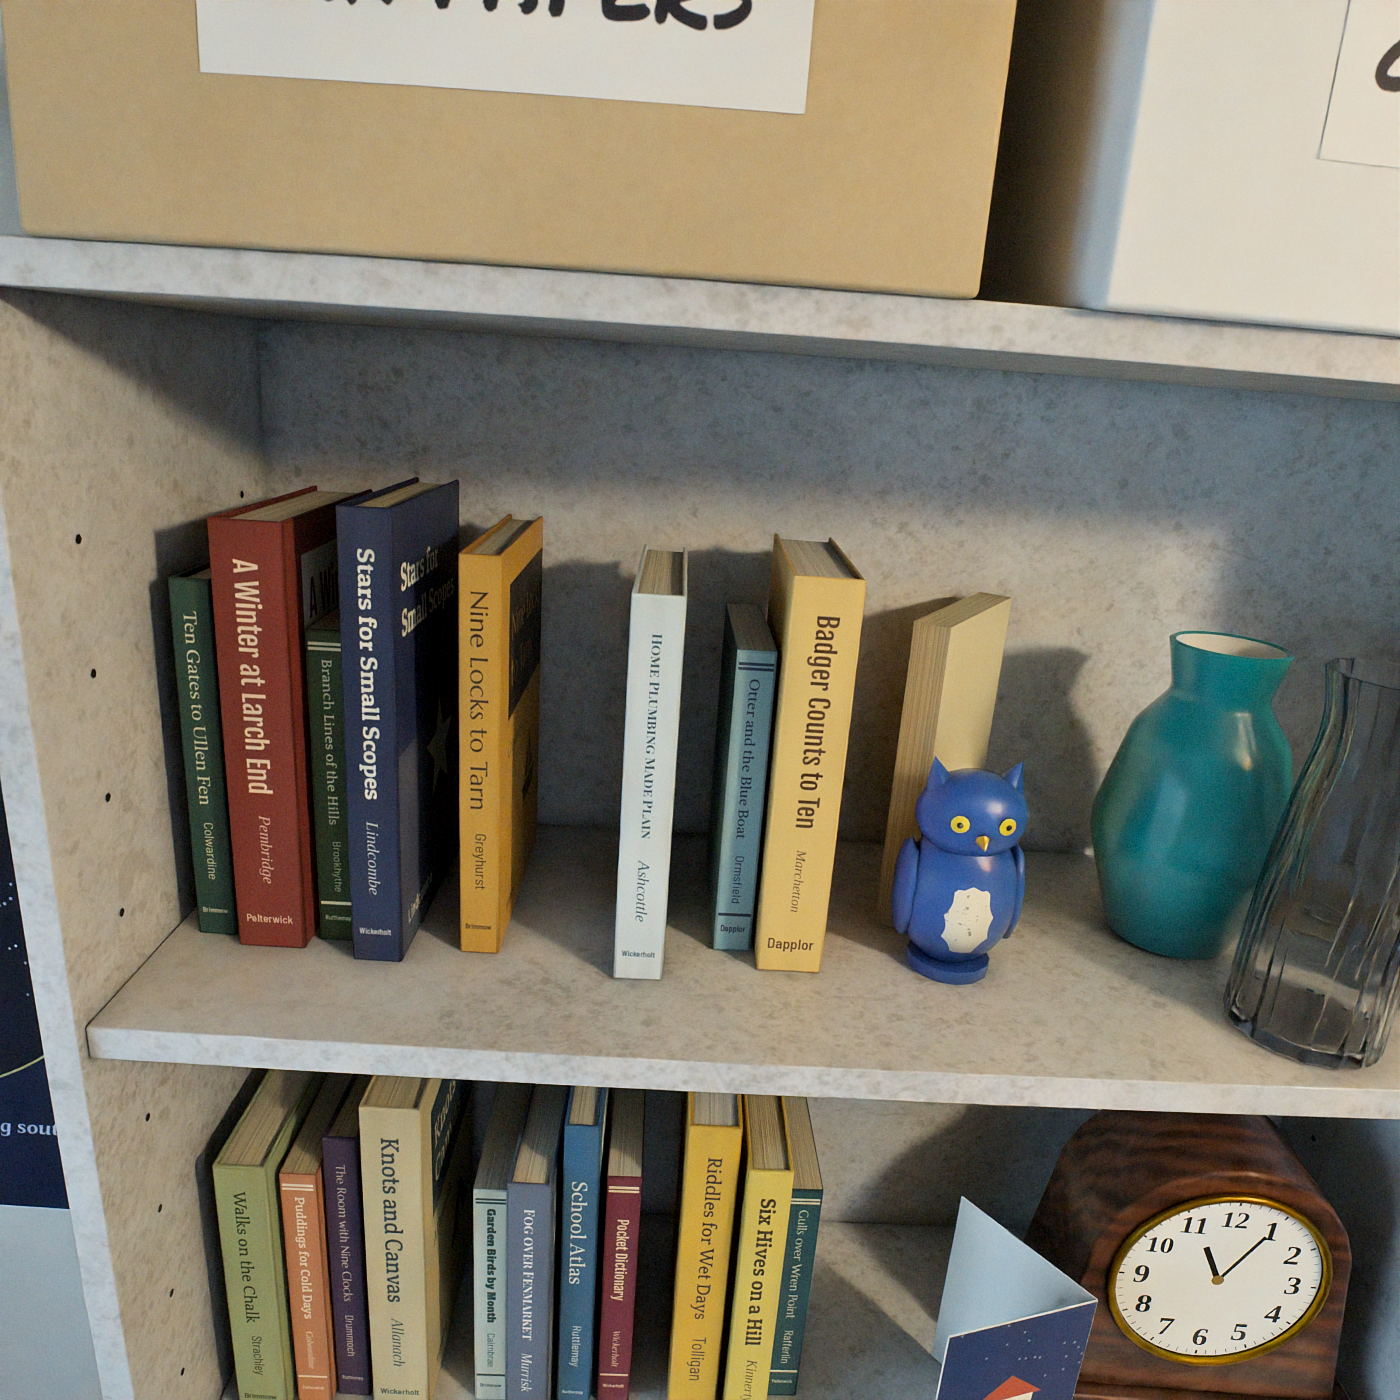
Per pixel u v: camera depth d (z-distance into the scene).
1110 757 0.740
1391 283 0.382
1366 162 0.368
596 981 0.561
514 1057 0.499
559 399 0.661
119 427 0.492
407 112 0.363
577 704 0.723
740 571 0.696
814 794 0.549
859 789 0.745
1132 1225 0.656
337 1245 0.647
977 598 0.665
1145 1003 0.575
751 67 0.360
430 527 0.565
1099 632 0.712
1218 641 0.627
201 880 0.568
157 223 0.373
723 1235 0.632
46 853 0.456
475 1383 0.686
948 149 0.369
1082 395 0.663
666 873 0.545
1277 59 0.357
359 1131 0.630
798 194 0.373
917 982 0.581
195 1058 0.497
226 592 0.508
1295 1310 0.669
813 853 0.560
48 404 0.435
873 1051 0.518
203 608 0.521
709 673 0.717
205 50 0.356
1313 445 0.674
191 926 0.584
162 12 0.352
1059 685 0.723
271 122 0.364
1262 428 0.671
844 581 0.515
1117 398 0.664
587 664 0.714
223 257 0.383
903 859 0.579
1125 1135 0.698
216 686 0.534
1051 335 0.395
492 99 0.362
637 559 0.693
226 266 0.384
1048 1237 0.730
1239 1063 0.526
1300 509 0.687
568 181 0.371
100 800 0.496
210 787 0.551
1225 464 0.678
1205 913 0.596
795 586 0.516
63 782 0.464
